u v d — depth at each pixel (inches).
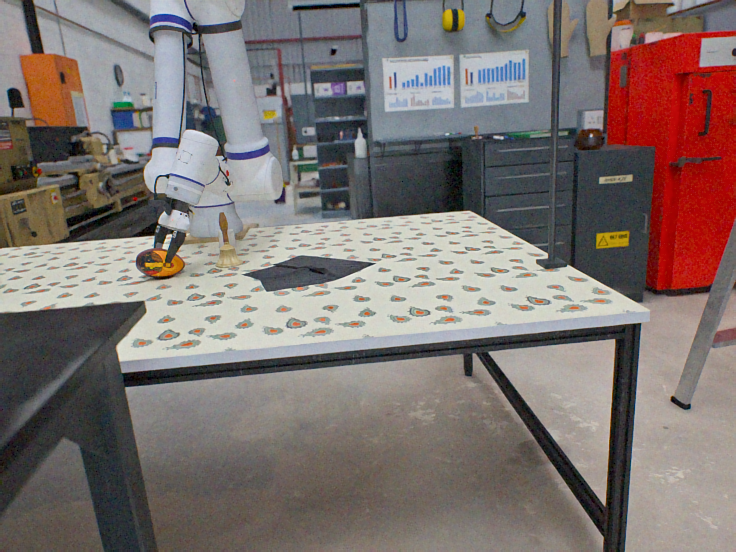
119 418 32.19
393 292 50.19
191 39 68.11
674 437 75.13
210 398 95.10
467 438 78.16
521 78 129.53
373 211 133.98
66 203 156.84
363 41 123.62
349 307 46.89
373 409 87.80
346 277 56.17
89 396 28.53
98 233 161.14
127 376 39.53
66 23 268.14
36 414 20.48
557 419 81.43
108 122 311.95
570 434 77.45
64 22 265.98
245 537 61.98
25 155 130.84
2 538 64.42
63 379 23.18
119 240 85.44
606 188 118.68
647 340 106.59
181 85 66.81
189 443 81.65
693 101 116.30
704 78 115.26
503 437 77.81
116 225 175.95
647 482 66.55
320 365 40.67
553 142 52.01
